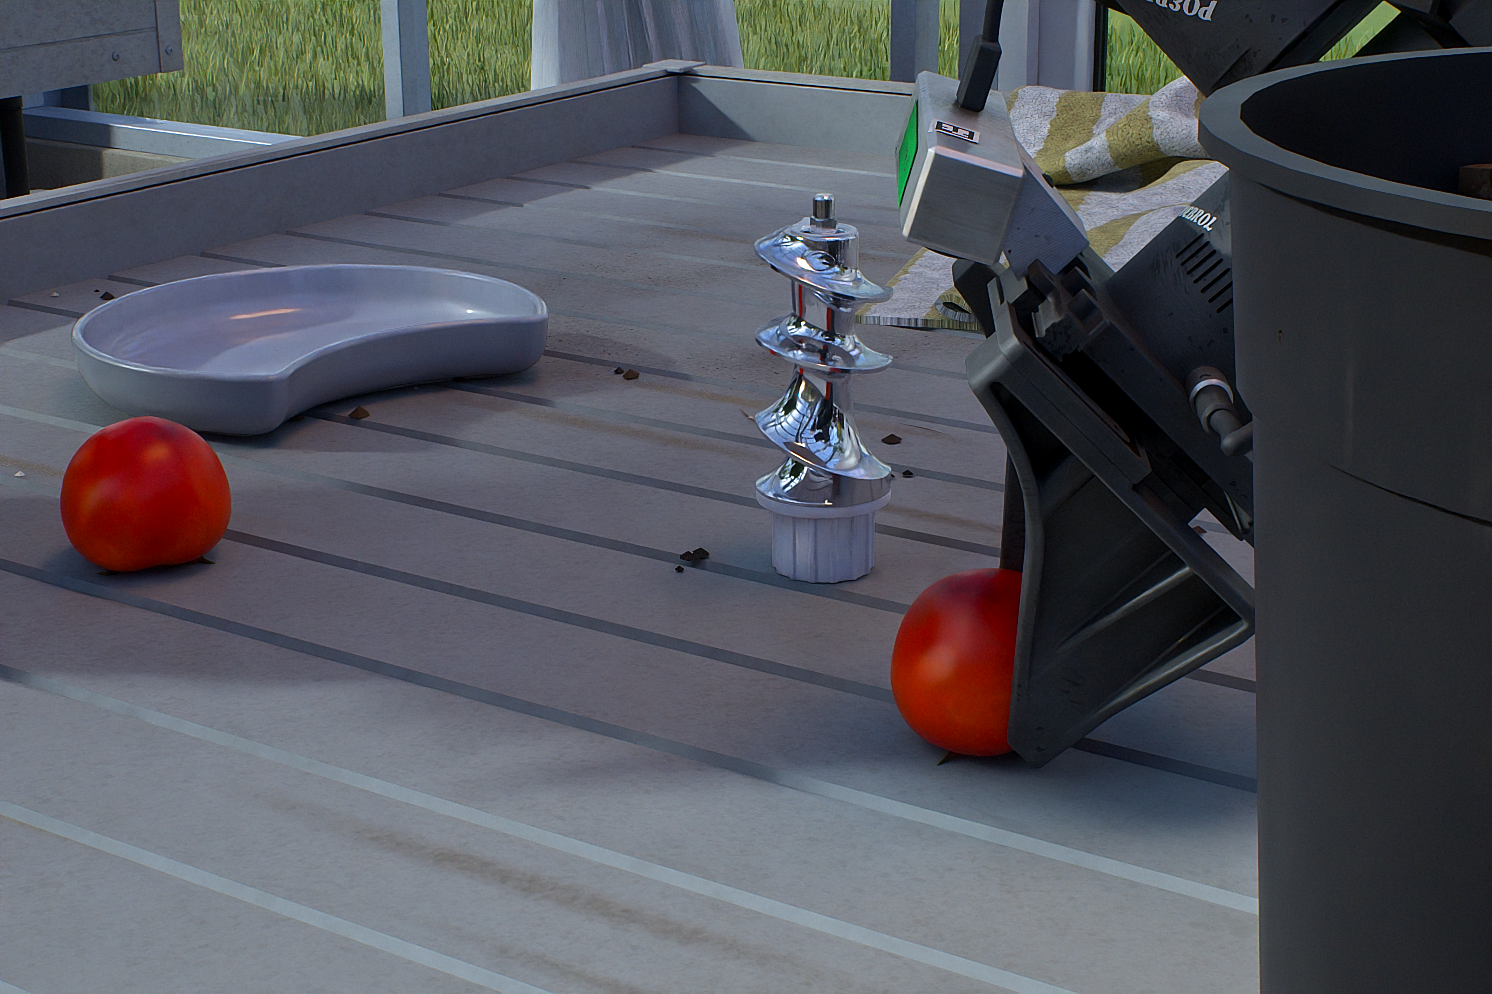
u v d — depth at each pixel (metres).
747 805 0.654
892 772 0.673
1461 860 0.296
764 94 1.632
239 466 0.961
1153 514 0.608
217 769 0.678
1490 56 0.379
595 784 0.667
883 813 0.656
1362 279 0.283
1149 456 0.696
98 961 0.575
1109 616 0.631
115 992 0.561
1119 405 0.638
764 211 1.419
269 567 0.838
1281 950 0.339
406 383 1.047
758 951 0.577
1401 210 0.270
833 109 1.605
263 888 0.610
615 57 2.685
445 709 0.718
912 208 0.591
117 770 0.678
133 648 0.766
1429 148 0.378
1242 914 0.593
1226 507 0.658
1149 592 0.623
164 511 0.812
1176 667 0.632
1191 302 0.620
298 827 0.643
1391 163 0.375
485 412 1.019
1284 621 0.322
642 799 0.658
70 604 0.804
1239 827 0.639
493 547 0.856
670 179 1.517
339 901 0.603
